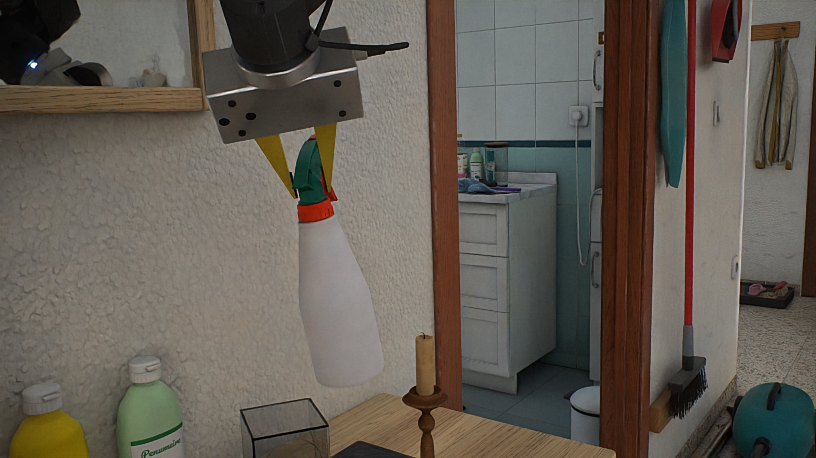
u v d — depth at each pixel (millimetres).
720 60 2247
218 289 765
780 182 4423
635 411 1968
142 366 650
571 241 3241
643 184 1873
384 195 987
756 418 2318
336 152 901
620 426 1987
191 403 747
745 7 2680
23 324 601
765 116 4354
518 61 3262
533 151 3284
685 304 2095
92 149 640
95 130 641
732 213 2743
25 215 596
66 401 636
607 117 1892
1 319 587
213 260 757
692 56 1982
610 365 1990
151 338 703
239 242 784
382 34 959
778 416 2300
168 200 707
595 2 2698
